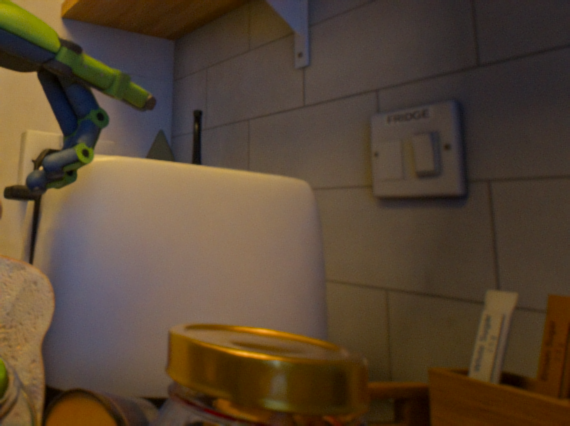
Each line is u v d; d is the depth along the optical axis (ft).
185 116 3.008
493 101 1.538
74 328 1.280
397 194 1.733
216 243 1.382
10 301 0.836
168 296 1.320
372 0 1.970
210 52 2.876
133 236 1.332
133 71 3.121
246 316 1.363
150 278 1.318
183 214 1.376
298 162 2.186
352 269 1.882
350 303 1.869
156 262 1.330
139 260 1.321
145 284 1.312
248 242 1.406
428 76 1.729
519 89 1.481
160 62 3.187
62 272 1.329
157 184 1.379
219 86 2.757
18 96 2.878
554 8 1.433
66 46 1.164
